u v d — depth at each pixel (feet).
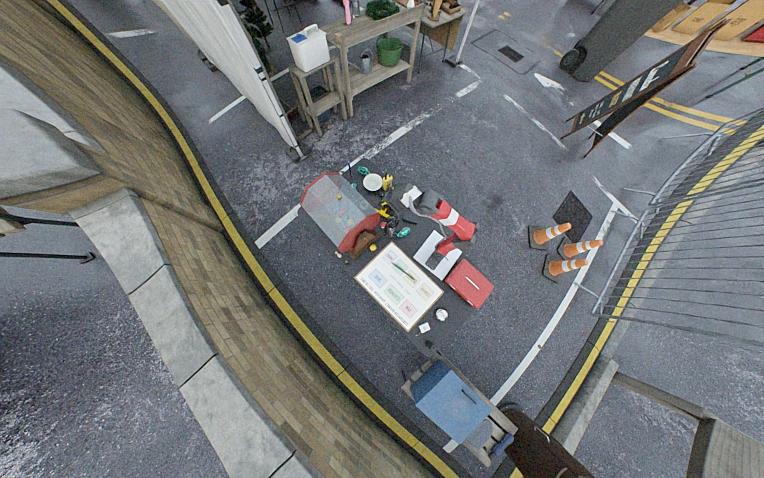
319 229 4.031
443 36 7.999
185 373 2.505
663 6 7.394
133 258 2.866
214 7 2.901
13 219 4.696
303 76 4.857
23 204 2.833
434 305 3.781
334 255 3.924
